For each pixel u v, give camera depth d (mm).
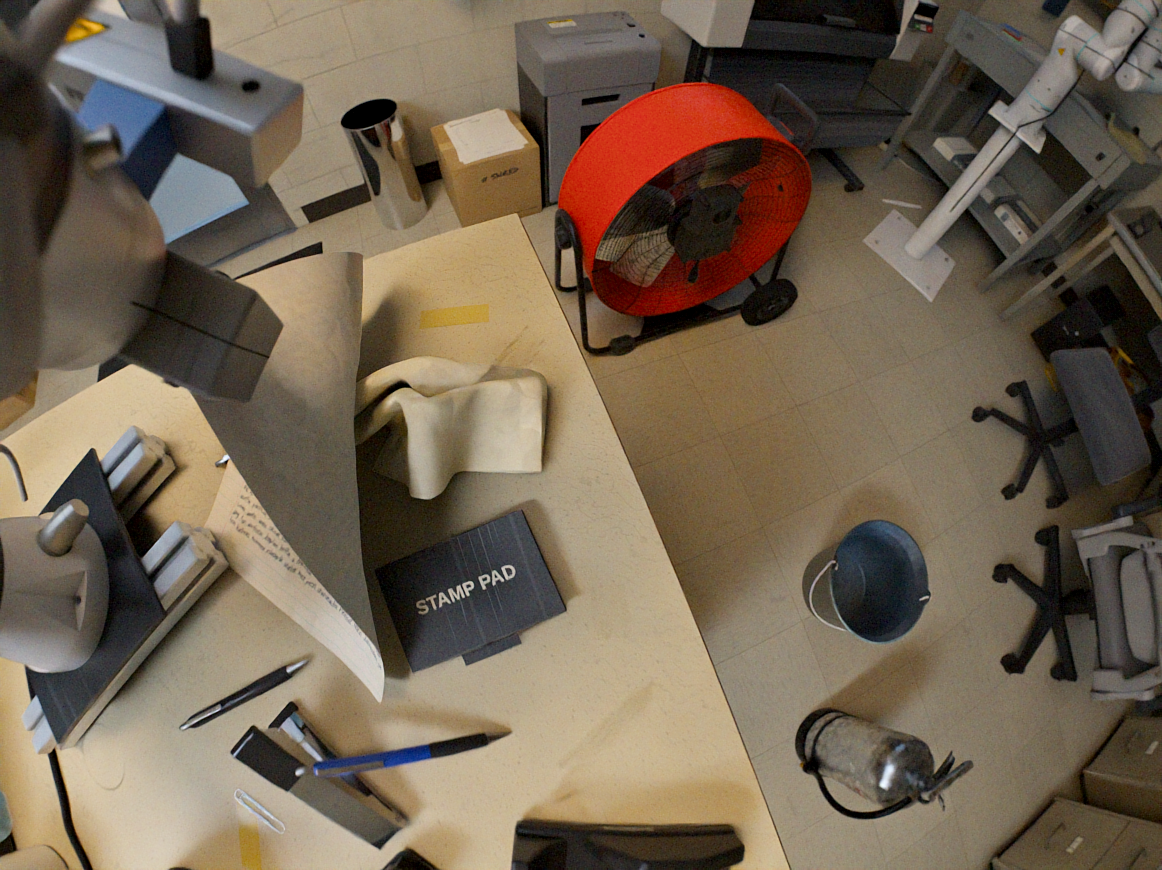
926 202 1826
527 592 289
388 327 374
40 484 315
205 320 110
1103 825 614
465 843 240
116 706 252
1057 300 1664
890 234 1695
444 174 1549
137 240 82
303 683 275
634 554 313
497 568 294
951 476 1320
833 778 856
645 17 1303
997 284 1658
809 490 1303
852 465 1332
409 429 274
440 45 1205
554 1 1170
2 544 172
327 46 1056
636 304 1351
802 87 1381
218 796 237
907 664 1111
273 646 283
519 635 293
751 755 1041
